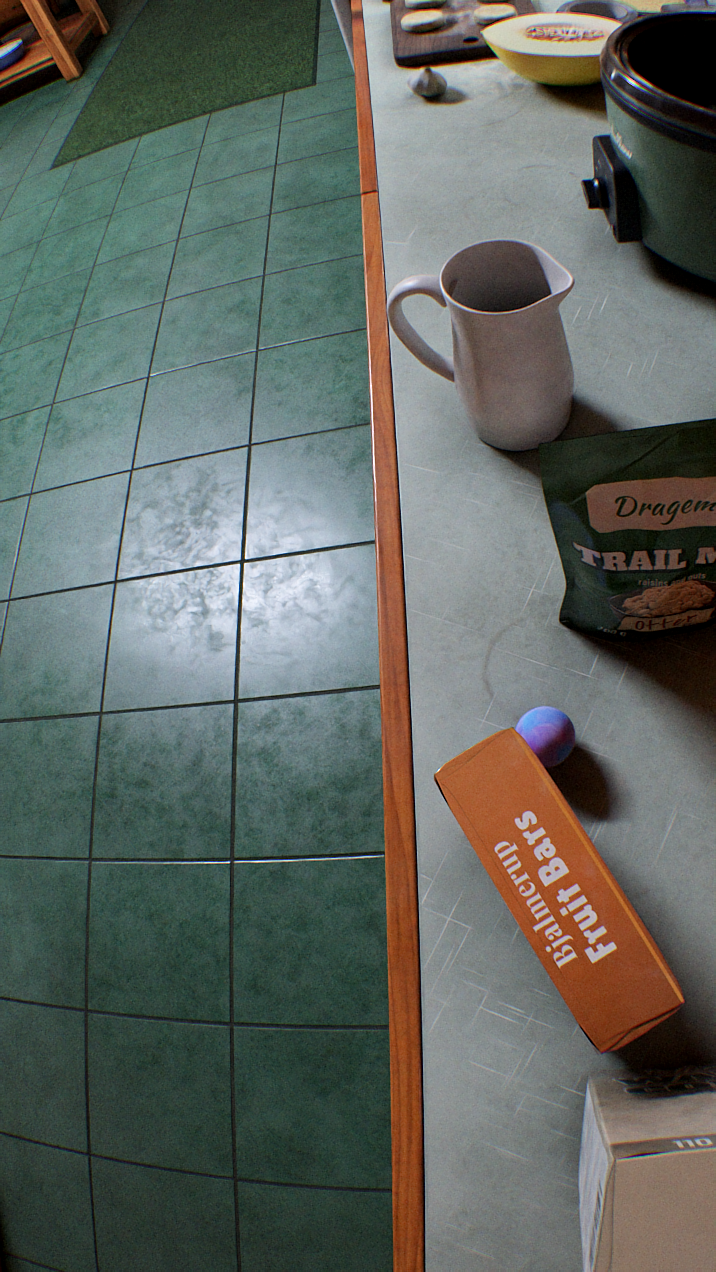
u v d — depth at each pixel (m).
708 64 0.534
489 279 0.496
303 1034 1.250
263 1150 1.168
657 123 0.455
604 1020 0.280
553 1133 0.369
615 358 0.576
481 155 0.731
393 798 0.480
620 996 0.283
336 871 1.364
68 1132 1.247
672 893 0.412
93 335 2.179
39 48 3.382
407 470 0.578
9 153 3.117
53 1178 1.206
